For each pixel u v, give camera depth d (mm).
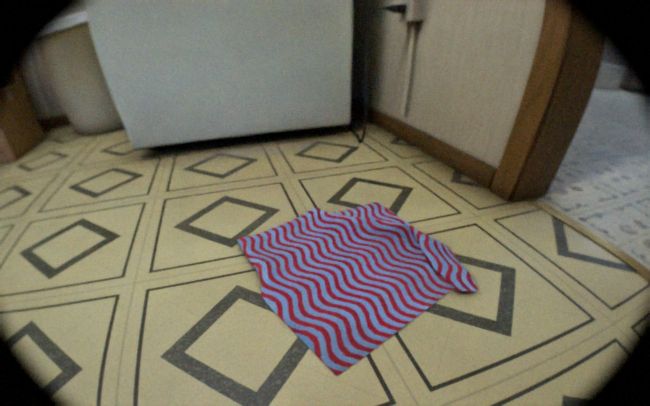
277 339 355
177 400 287
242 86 813
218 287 430
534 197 627
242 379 311
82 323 369
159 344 347
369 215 583
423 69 779
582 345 322
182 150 925
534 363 310
